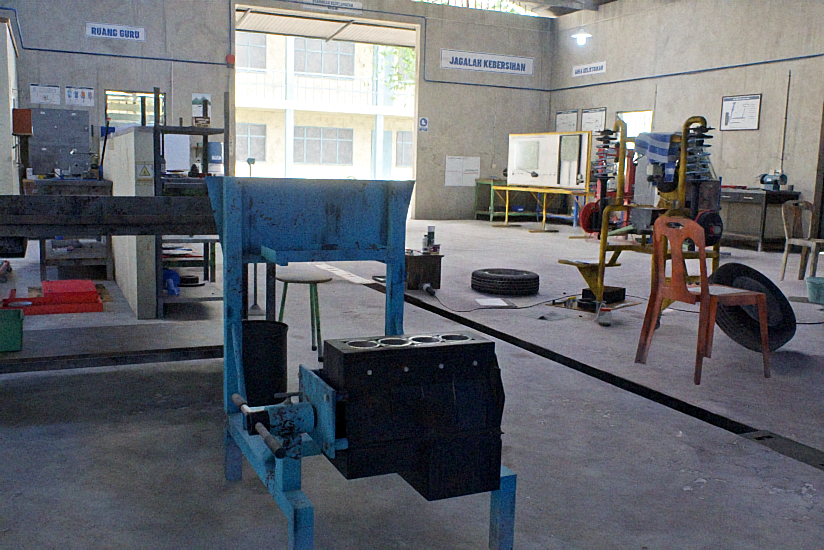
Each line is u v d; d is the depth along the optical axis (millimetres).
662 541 2253
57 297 5600
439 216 16158
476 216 16477
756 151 12014
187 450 2854
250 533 2228
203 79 13861
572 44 16090
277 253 2371
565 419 3340
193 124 5338
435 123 15834
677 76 13459
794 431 3270
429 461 2005
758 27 11908
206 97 13916
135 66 13373
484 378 2105
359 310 5729
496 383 2094
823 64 10938
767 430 3274
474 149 16281
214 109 14009
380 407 1972
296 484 1980
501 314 5735
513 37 16300
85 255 6859
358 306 5891
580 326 5373
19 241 3310
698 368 3952
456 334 2194
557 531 2296
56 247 7308
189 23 13637
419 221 15499
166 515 2326
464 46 15866
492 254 9809
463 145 16163
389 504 2447
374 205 2736
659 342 4933
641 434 3176
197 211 3493
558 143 13113
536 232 13567
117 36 13185
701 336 3950
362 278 7379
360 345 2080
